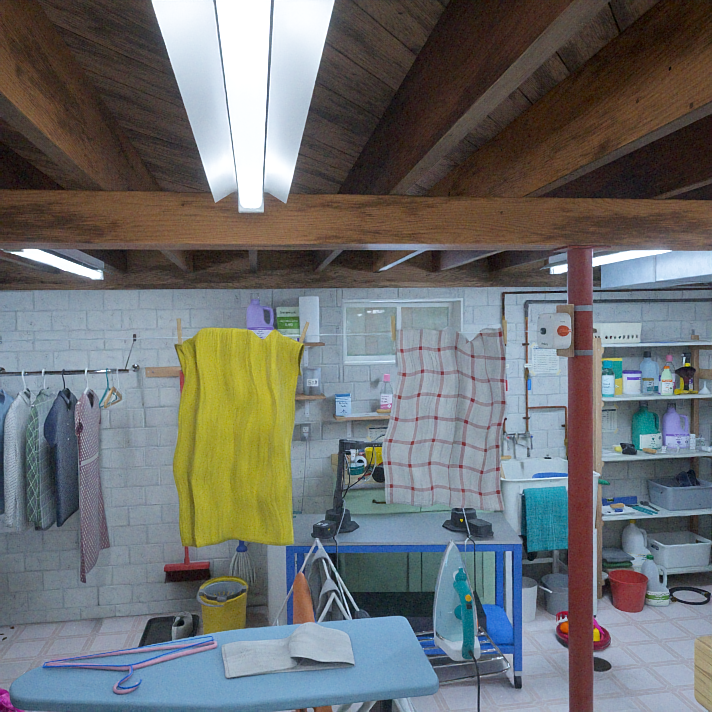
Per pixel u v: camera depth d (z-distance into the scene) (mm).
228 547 4083
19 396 3467
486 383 1951
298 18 687
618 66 1406
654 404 4488
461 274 4468
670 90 1234
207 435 1839
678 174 1844
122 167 1982
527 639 3617
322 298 4109
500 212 1896
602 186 2246
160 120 1923
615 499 4401
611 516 4150
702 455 4213
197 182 2729
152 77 1601
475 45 1109
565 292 4314
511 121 1989
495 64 1021
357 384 4166
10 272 4027
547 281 4566
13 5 1093
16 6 1107
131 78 1605
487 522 3199
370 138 2106
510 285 4368
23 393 3507
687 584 4346
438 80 1331
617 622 3807
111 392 3562
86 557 3512
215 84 889
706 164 1730
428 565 3727
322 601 2039
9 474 3323
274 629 1822
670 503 4236
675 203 1979
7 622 3894
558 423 4389
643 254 2709
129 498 3976
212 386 1853
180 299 3978
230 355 1848
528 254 3839
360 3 1255
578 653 2030
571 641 2047
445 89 1285
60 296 3872
